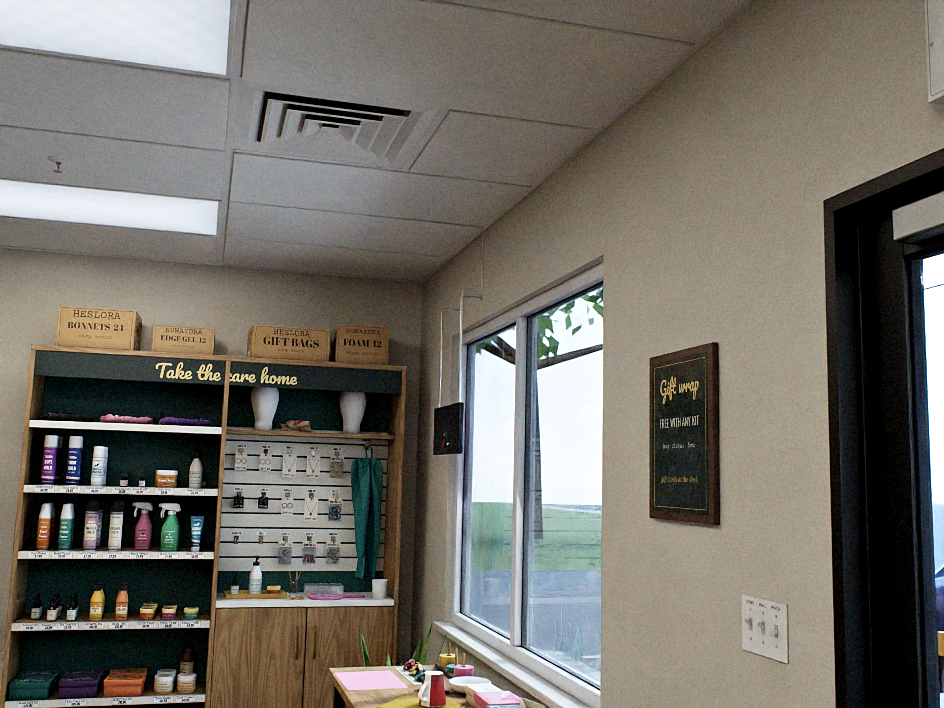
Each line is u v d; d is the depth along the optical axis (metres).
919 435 1.661
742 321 2.080
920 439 1.661
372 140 3.029
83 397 4.701
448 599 4.405
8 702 4.161
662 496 2.351
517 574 3.556
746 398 2.046
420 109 2.781
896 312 1.714
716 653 2.099
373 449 5.061
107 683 4.302
